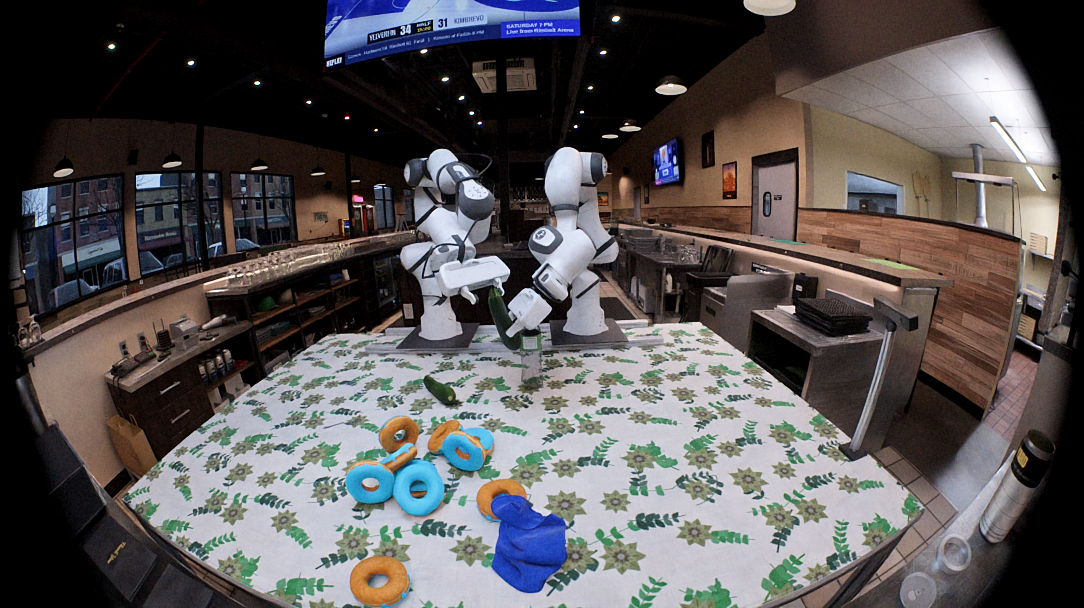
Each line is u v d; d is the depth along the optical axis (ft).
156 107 10.965
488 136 21.612
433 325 4.447
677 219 28.039
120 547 0.502
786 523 1.502
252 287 6.718
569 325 4.625
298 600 1.066
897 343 3.958
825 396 4.255
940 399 5.217
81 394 2.229
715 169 20.374
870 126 10.951
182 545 1.027
